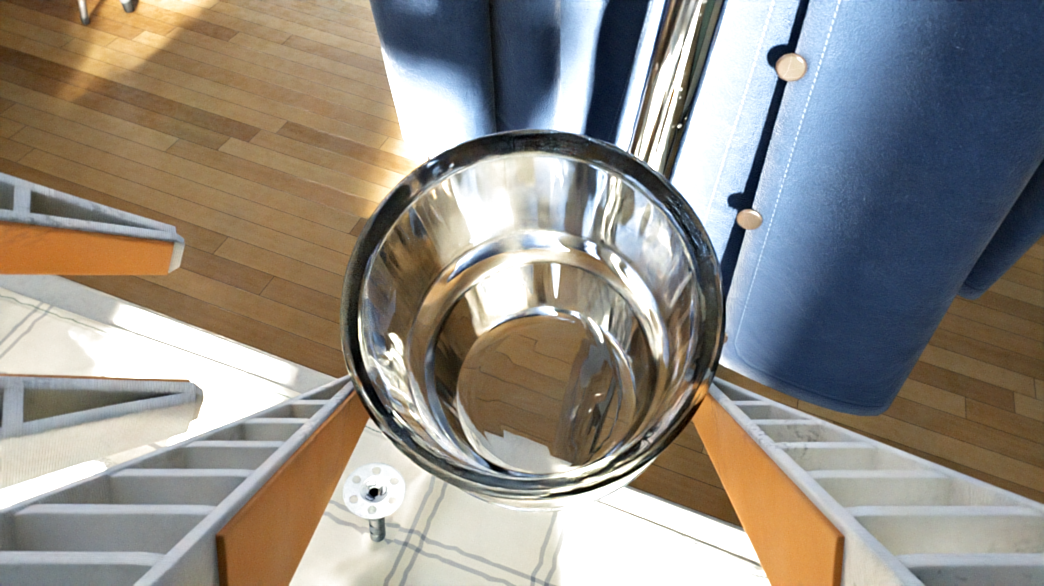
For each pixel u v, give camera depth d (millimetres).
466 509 517
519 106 540
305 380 571
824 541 97
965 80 426
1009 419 1566
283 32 2197
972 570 84
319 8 2300
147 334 582
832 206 522
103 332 578
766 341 616
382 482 458
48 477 484
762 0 467
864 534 91
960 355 1666
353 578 473
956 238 484
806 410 1527
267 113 1952
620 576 499
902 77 452
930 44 433
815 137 500
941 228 483
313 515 132
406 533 496
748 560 516
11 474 119
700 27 357
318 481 135
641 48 541
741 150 547
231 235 1667
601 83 578
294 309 1555
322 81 2064
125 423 126
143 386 129
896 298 530
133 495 112
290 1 2308
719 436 151
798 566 107
